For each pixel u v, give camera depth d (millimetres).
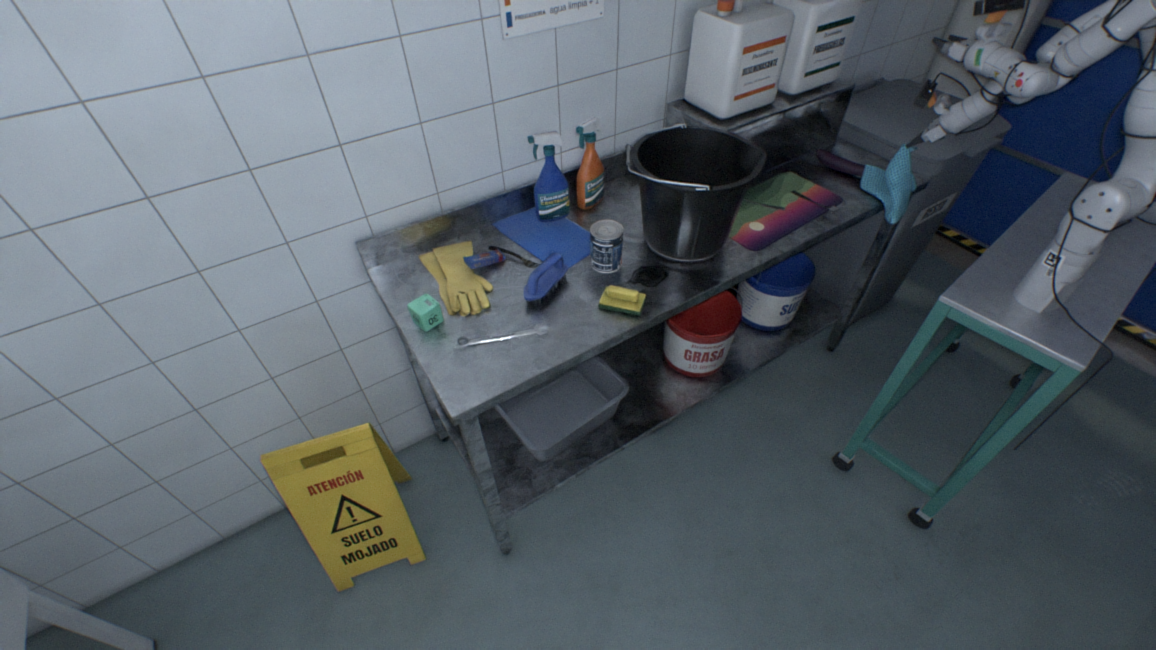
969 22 2298
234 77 1077
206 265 1266
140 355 1308
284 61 1107
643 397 1947
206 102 1077
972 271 1437
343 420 1809
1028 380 1996
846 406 2178
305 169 1257
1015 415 1377
